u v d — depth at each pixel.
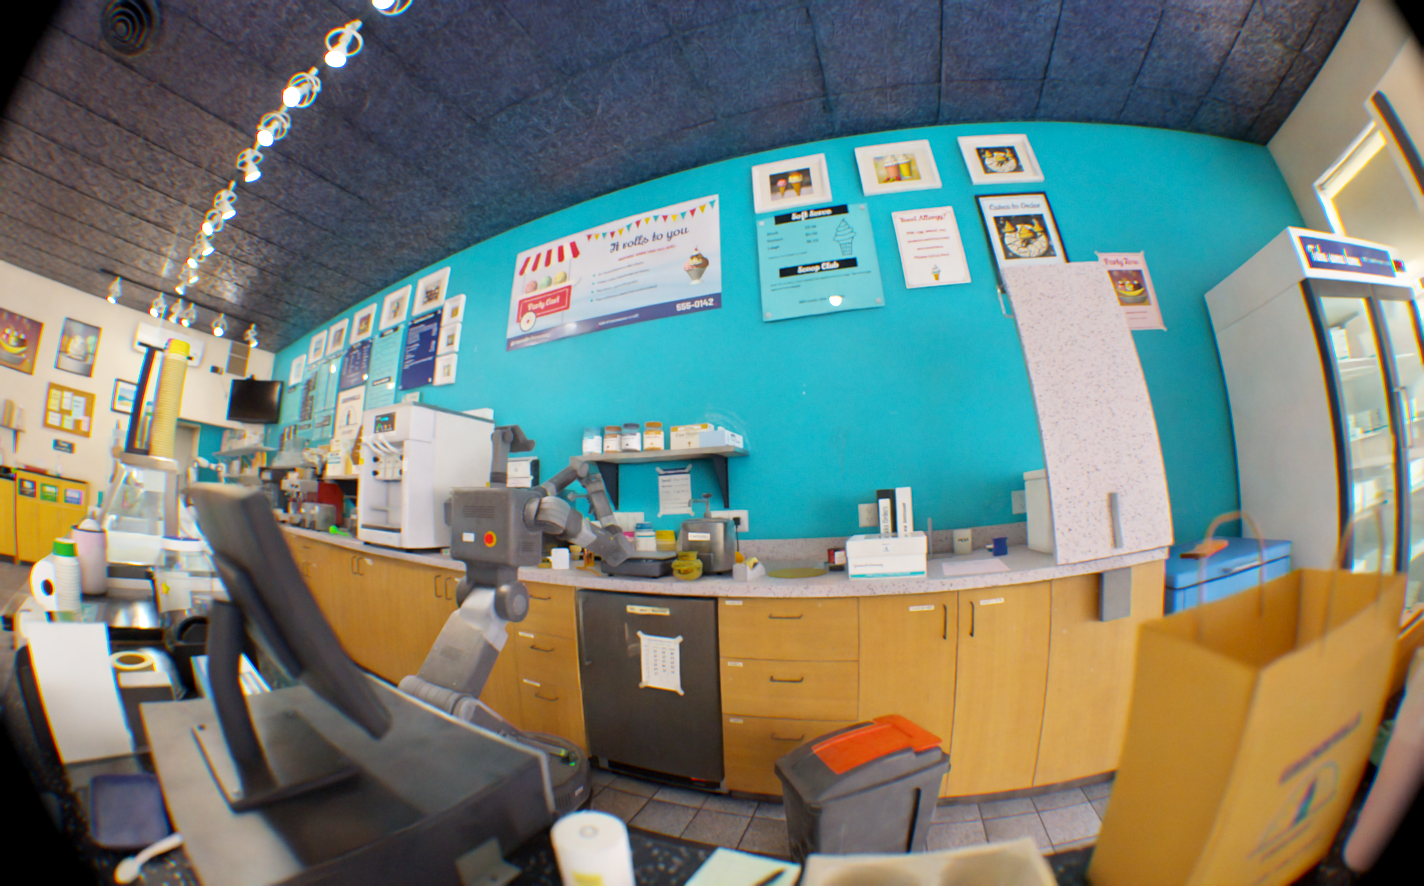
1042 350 1.318
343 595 2.223
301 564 2.493
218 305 3.016
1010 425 1.827
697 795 1.424
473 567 1.306
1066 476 1.183
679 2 1.456
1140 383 1.161
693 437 2.181
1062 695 1.065
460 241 3.100
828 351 2.153
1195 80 1.212
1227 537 1.213
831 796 0.839
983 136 2.030
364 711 0.259
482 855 0.283
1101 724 0.986
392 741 0.364
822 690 1.325
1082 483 1.158
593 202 2.816
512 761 0.386
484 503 1.323
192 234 1.889
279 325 3.844
